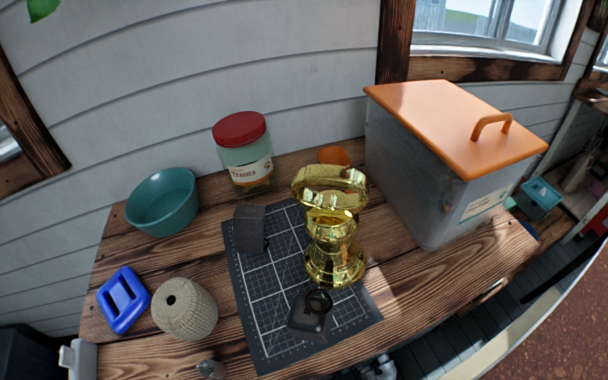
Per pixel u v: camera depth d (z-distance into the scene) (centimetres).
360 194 22.6
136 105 33.4
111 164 37.0
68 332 60.1
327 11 37.8
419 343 90.6
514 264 34.5
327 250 28.4
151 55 29.8
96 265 30.5
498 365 25.7
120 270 28.8
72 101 26.2
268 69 41.1
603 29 71.0
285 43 39.1
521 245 37.1
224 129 36.7
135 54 28.3
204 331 24.1
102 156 35.0
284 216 41.3
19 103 19.1
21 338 37.5
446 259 35.8
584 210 113.9
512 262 34.8
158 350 23.2
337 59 45.2
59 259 41.2
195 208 40.1
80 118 28.7
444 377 63.1
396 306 30.5
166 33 28.9
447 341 90.4
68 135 28.8
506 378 24.2
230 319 28.0
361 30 42.8
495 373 25.0
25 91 19.8
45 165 27.3
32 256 35.6
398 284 32.9
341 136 59.1
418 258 36.0
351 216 25.1
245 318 28.1
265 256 35.3
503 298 103.2
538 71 70.5
